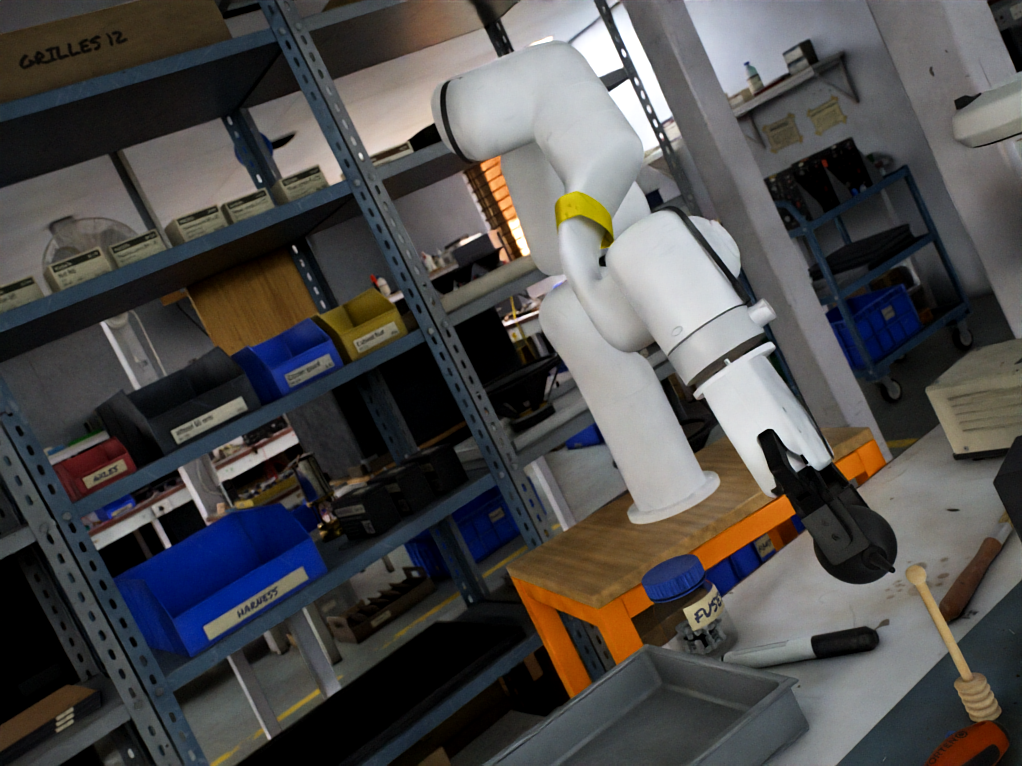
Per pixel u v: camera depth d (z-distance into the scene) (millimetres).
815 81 5690
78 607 1880
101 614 1896
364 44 2598
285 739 2401
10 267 5605
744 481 1316
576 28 6676
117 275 2004
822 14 5501
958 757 664
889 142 5511
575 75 1040
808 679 883
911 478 1199
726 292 853
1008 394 1097
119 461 1984
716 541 1226
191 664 1958
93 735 1863
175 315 8645
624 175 1024
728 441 1532
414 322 2522
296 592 2087
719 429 5344
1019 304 1564
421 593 4920
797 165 4535
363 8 2355
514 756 921
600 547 1333
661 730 906
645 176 6944
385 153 2613
